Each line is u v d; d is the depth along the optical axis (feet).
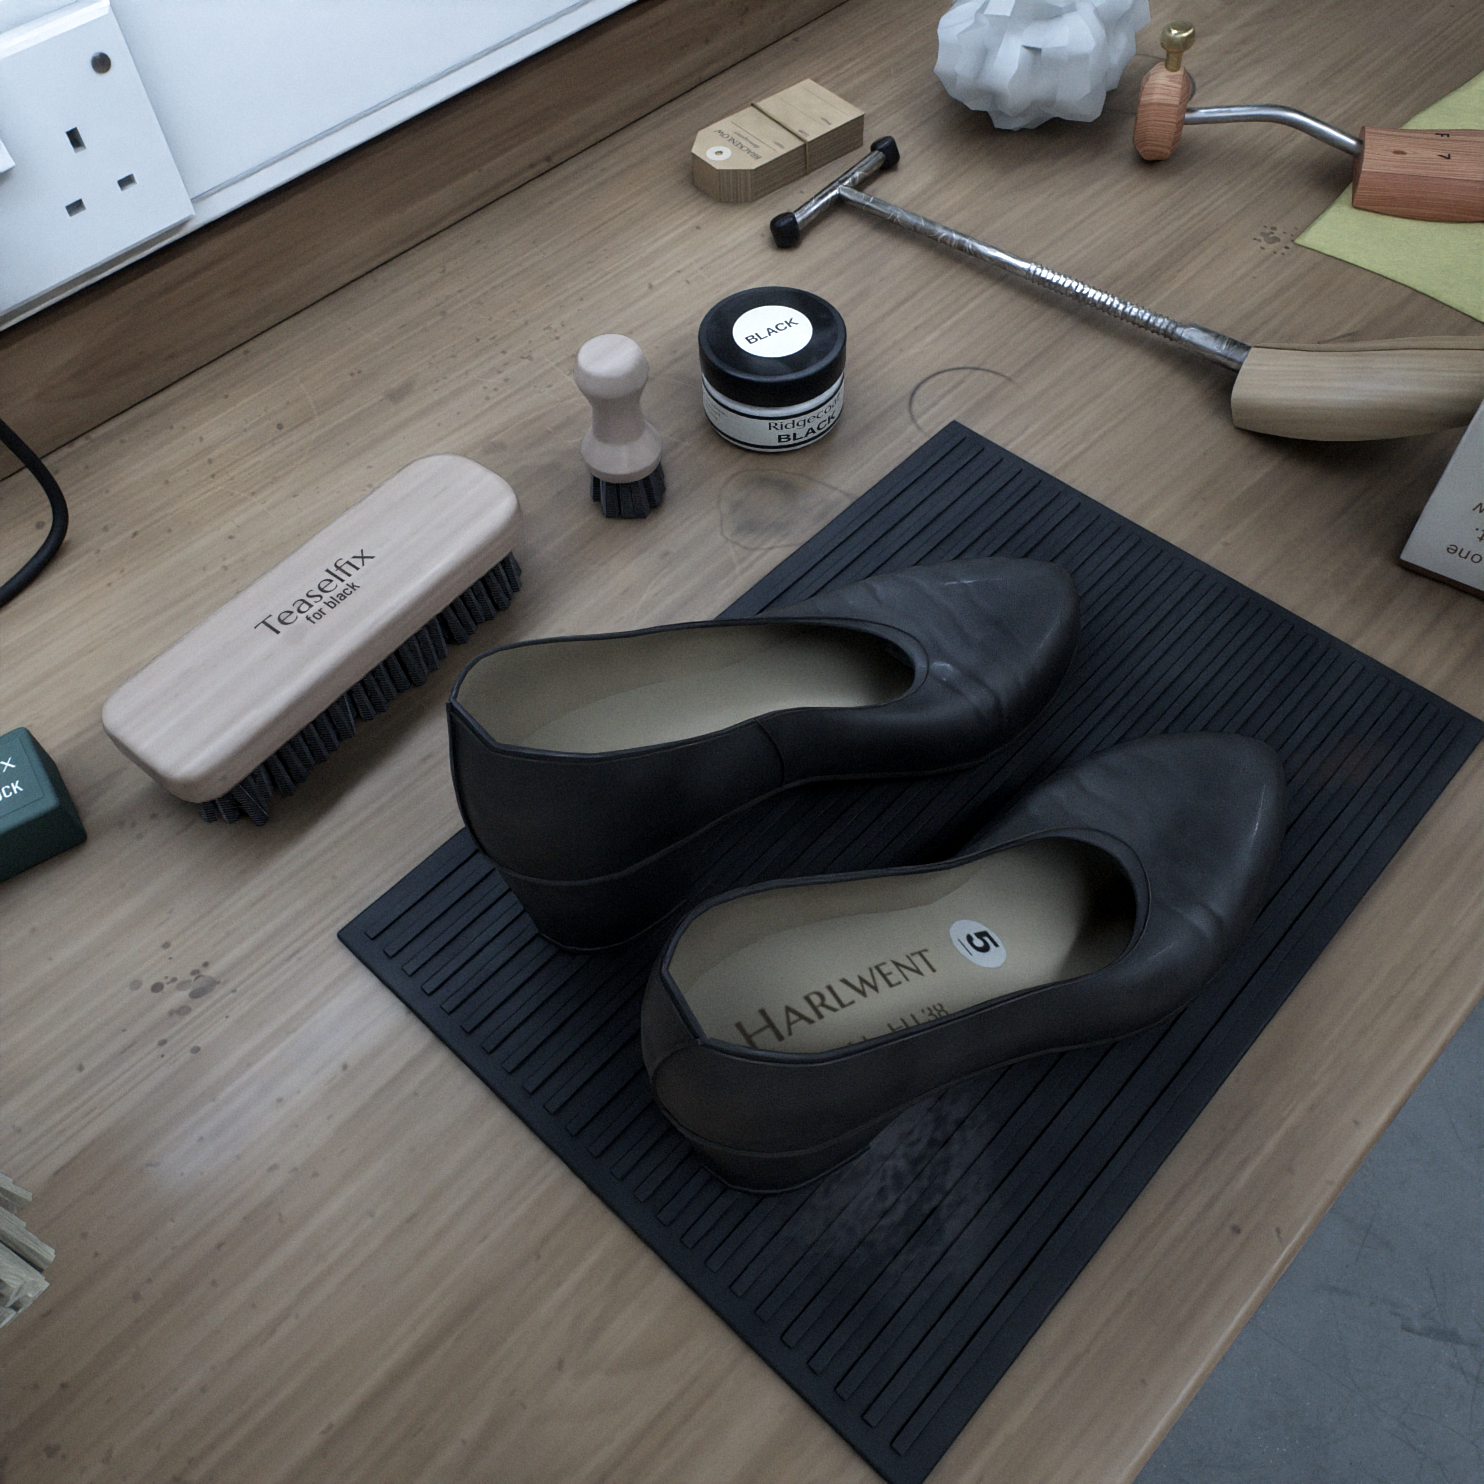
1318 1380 3.912
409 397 2.009
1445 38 2.514
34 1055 1.429
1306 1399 3.884
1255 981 1.429
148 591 1.800
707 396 1.904
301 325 2.110
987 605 1.599
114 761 1.644
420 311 2.123
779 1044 1.181
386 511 1.665
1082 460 1.902
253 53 1.752
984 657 1.554
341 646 1.546
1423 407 1.743
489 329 2.094
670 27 2.342
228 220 1.946
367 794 1.608
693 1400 1.226
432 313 2.119
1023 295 2.113
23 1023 1.450
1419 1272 4.075
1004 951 1.365
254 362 2.062
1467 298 2.081
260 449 1.952
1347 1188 4.221
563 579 1.796
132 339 1.942
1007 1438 1.203
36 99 1.564
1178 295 2.105
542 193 2.296
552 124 2.275
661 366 2.036
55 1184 1.351
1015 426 1.945
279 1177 1.350
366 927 1.493
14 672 1.726
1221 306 2.087
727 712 1.490
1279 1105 1.370
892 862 1.525
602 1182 1.327
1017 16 2.159
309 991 1.464
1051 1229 1.292
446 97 2.005
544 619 1.757
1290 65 2.473
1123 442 1.921
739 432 1.896
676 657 1.485
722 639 1.538
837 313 1.882
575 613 1.762
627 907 1.380
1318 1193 1.319
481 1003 1.438
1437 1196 4.201
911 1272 1.273
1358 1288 4.052
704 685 1.518
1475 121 2.353
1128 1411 1.213
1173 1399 1.218
